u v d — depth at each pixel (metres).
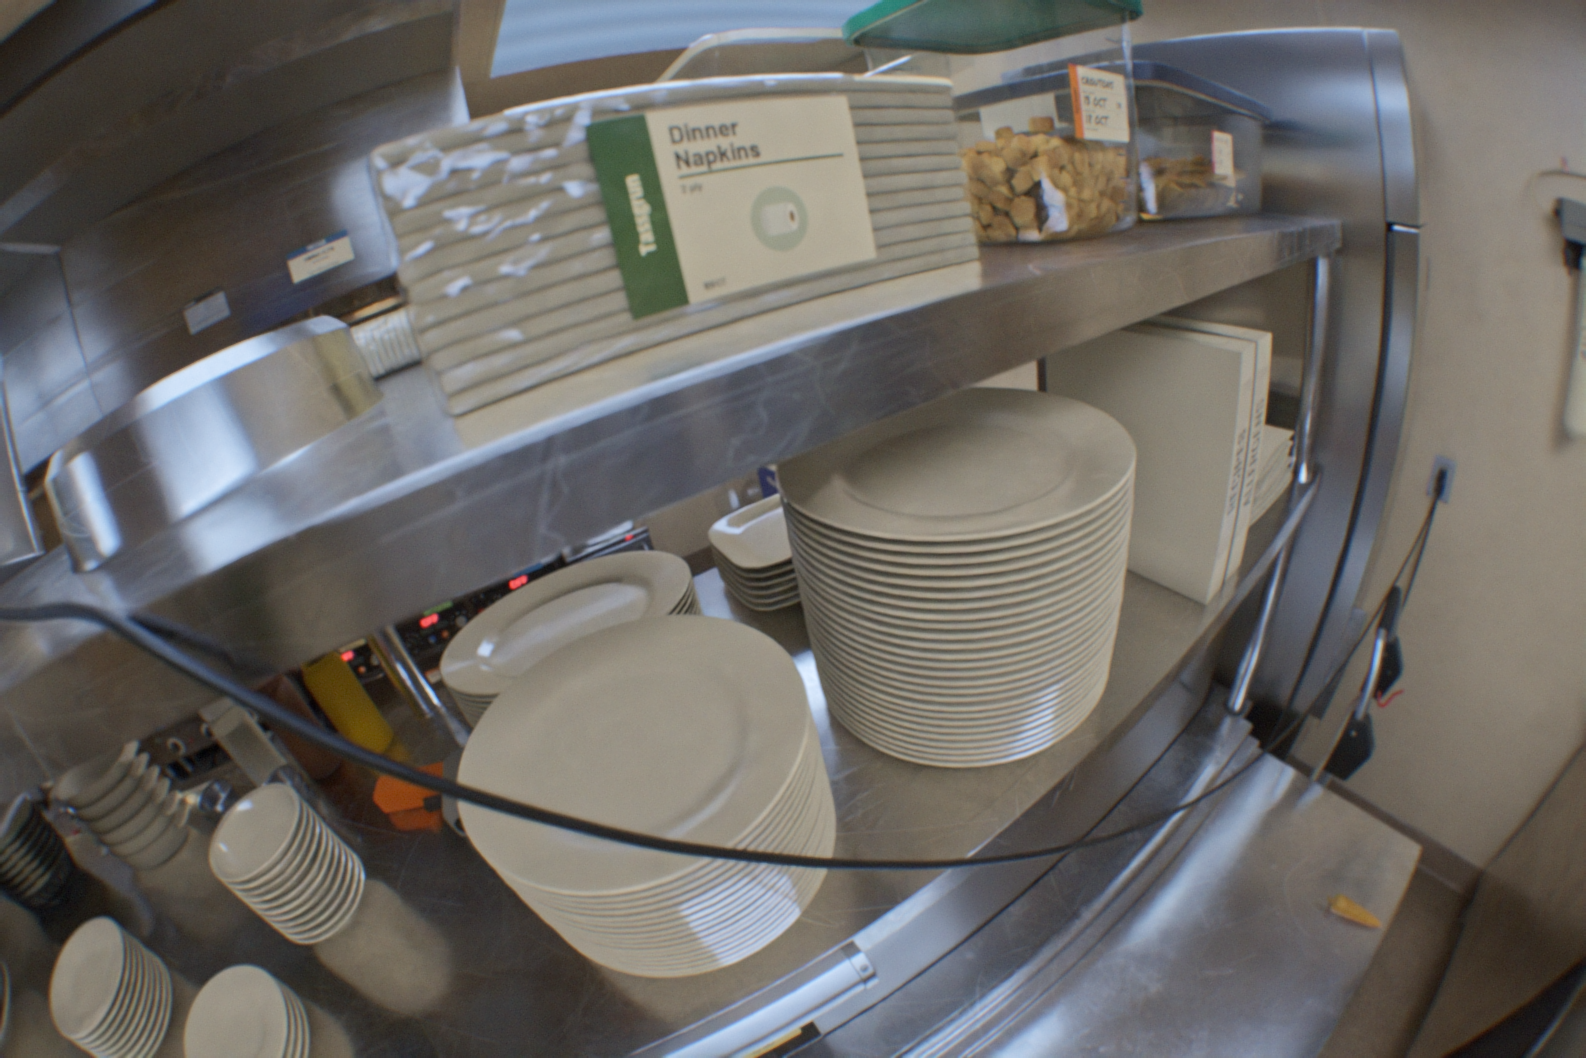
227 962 0.329
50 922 0.273
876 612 0.424
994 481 0.448
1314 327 0.608
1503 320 0.570
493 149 0.186
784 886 0.346
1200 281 0.322
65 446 0.180
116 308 0.756
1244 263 0.358
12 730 0.085
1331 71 0.436
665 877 0.284
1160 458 0.564
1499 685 0.703
